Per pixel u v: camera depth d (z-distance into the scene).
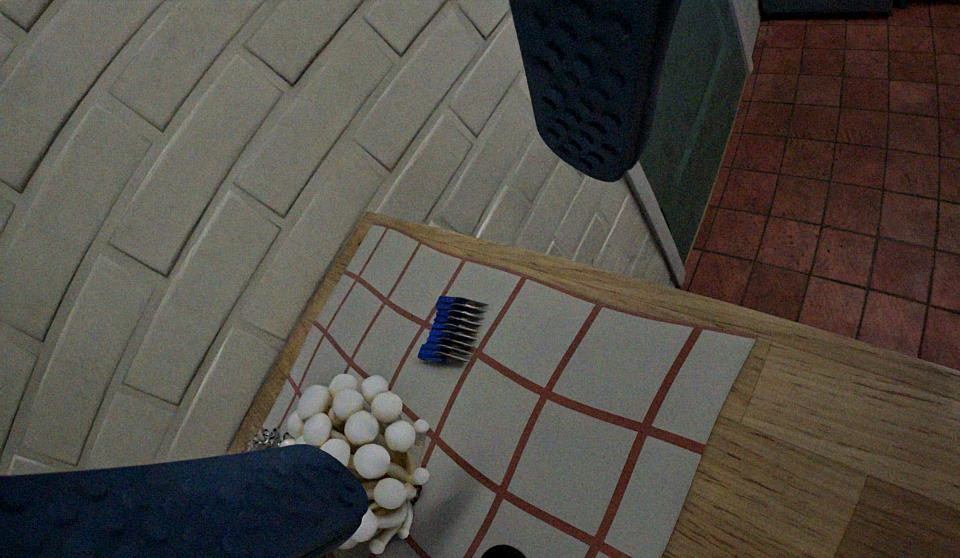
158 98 0.311
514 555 0.188
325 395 0.230
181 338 0.371
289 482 0.057
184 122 0.332
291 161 0.407
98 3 0.253
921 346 0.646
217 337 0.398
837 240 0.877
